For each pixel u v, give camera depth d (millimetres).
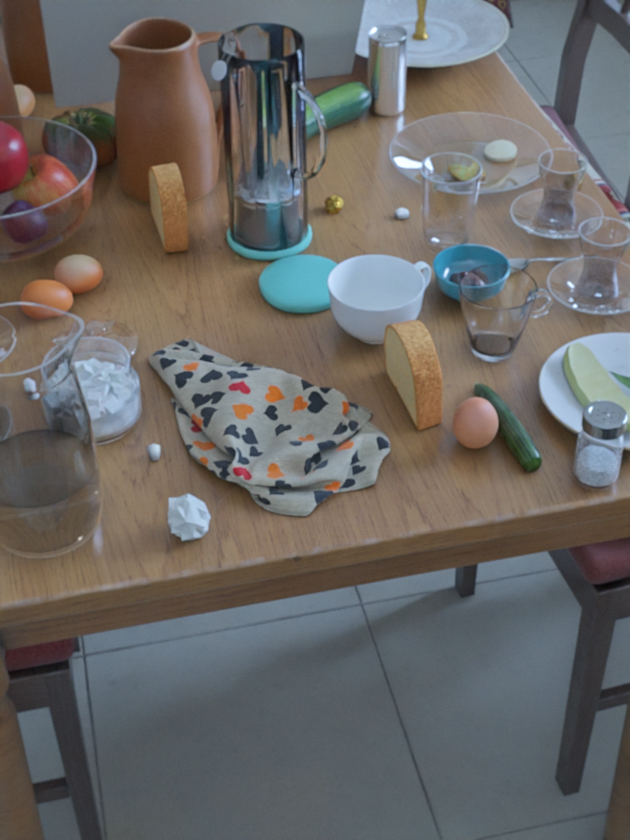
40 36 1862
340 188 1715
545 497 1280
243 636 2126
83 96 1839
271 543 1238
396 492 1288
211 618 2155
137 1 1682
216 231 1642
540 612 2156
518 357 1445
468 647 2103
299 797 1901
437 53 1947
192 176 1671
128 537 1246
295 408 1353
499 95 1901
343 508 1272
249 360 1447
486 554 1378
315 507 1273
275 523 1258
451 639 2116
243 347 1464
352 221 1655
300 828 1864
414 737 1976
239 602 1339
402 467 1315
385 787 1912
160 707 2023
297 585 1343
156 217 1631
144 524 1259
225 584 1231
